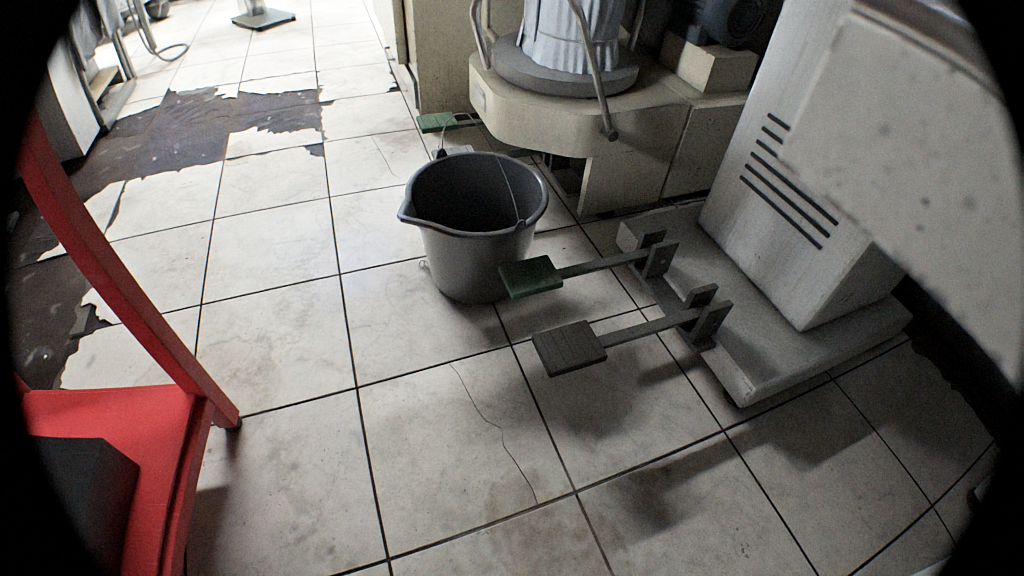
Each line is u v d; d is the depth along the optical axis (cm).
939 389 94.5
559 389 90.9
